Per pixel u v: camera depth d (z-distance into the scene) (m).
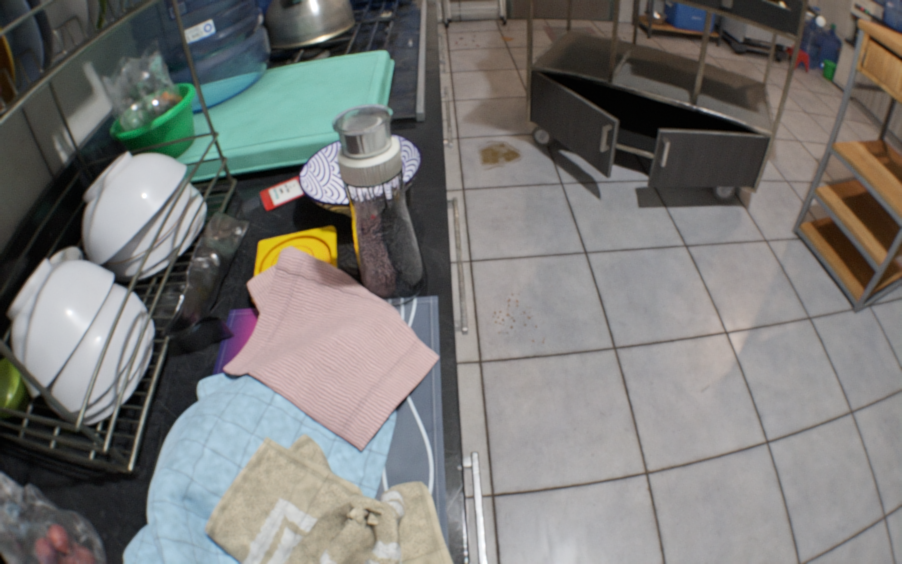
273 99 0.748
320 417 0.375
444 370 0.427
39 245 0.493
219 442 0.322
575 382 1.302
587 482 1.099
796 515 0.925
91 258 0.460
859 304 1.324
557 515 1.046
